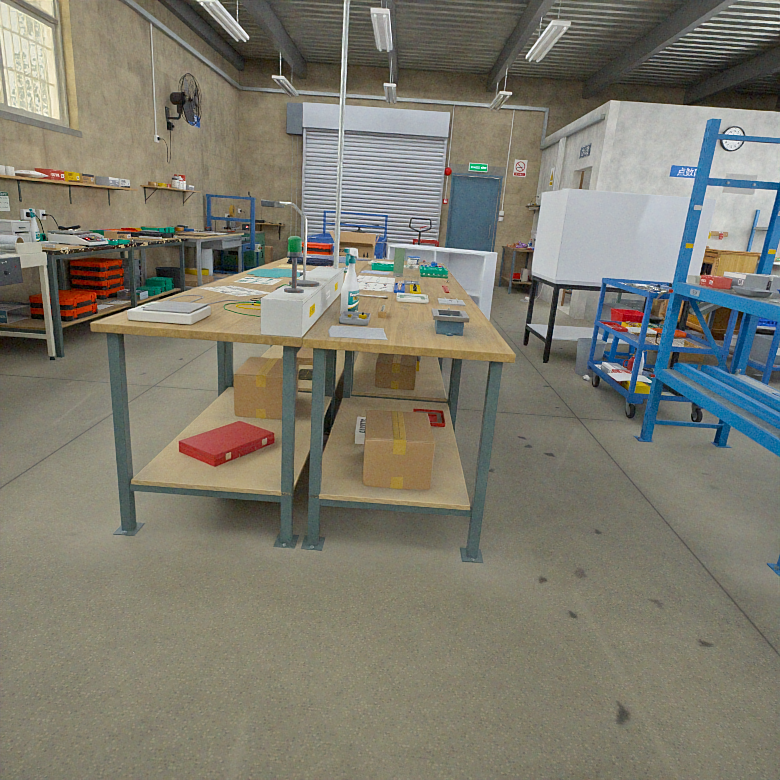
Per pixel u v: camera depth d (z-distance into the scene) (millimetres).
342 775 1260
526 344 5930
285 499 2060
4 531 2068
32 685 1433
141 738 1313
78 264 5463
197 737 1325
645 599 1944
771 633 1819
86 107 5695
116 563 1933
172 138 7786
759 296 2621
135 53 6596
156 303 2060
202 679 1487
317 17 7921
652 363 5527
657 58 8660
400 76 10392
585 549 2222
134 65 6594
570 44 8298
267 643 1626
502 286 11421
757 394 2806
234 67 10188
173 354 4611
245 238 9551
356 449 2462
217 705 1414
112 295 5715
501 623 1776
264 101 10584
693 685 1585
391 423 2237
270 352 4009
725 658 1696
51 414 3186
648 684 1577
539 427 3538
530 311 5838
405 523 2317
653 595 1968
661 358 3285
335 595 1851
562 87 10361
